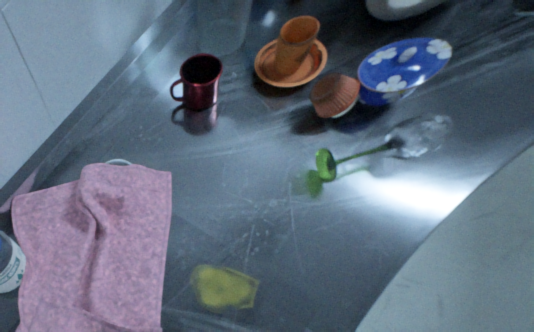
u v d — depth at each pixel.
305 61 0.846
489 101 0.739
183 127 0.860
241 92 0.861
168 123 0.872
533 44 0.762
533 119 0.716
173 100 0.894
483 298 1.405
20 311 0.749
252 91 0.856
